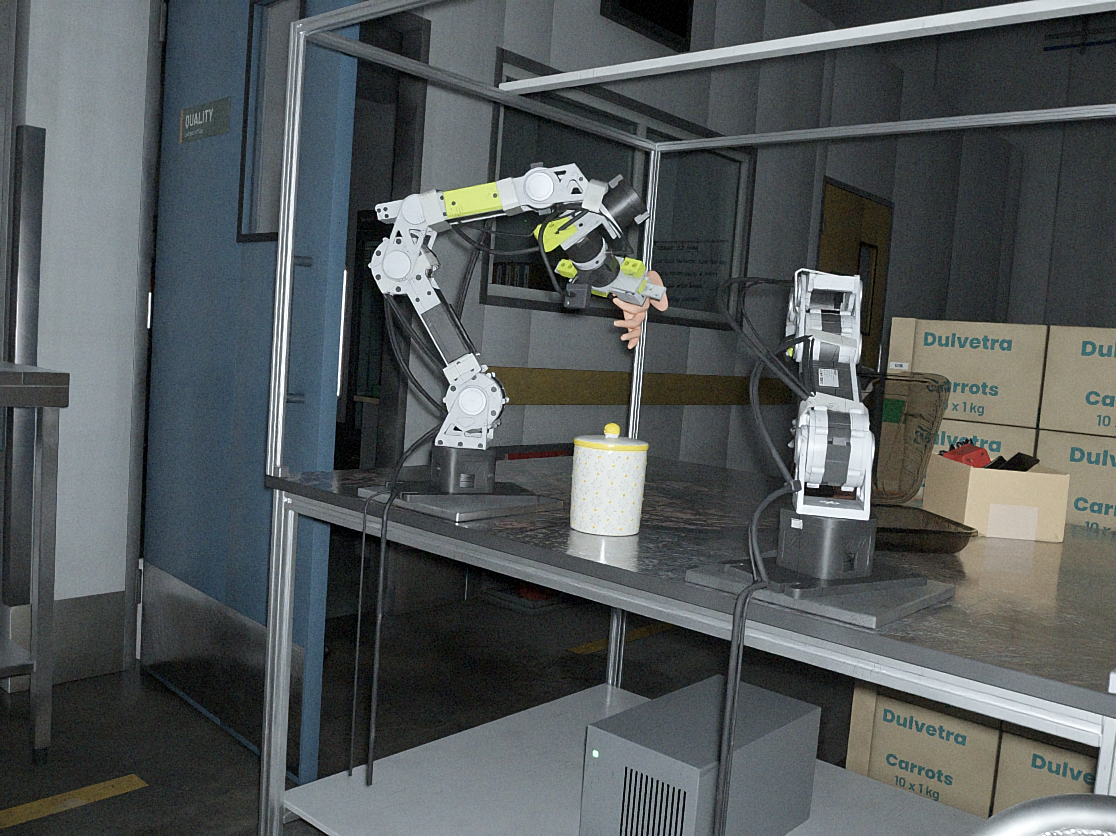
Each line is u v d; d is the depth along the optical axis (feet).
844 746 8.801
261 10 7.878
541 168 4.656
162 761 7.498
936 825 5.779
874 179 20.629
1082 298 27.062
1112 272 26.555
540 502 4.851
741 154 16.712
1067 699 2.711
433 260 4.777
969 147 24.649
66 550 8.802
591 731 5.178
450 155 11.728
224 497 8.050
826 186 19.003
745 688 5.935
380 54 5.552
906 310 22.670
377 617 4.525
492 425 4.831
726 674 10.567
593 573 3.836
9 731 7.789
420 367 11.741
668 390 15.479
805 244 18.634
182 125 8.636
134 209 8.933
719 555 4.110
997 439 6.312
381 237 22.197
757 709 5.595
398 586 11.842
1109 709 2.640
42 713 7.222
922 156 22.435
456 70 11.650
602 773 5.132
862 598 3.355
